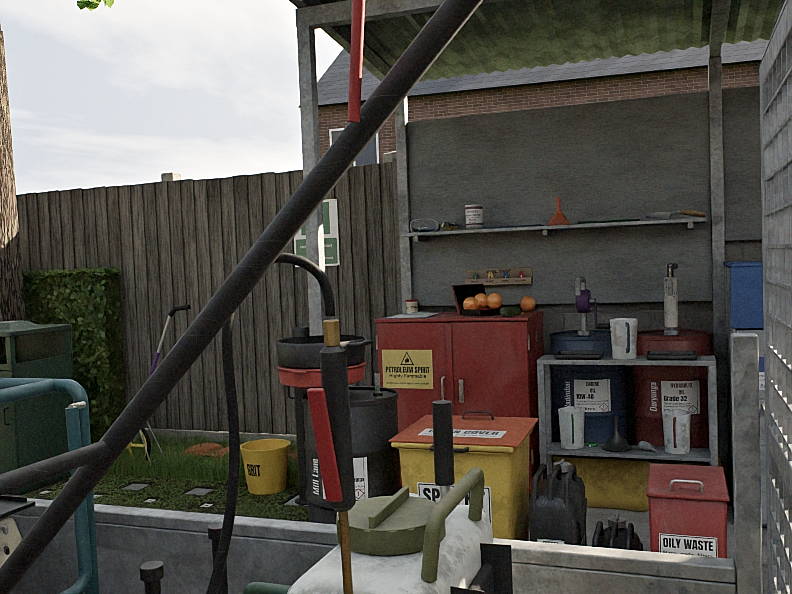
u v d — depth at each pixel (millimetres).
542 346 4168
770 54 955
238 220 4938
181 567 1494
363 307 4676
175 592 1502
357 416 2847
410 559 883
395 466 2961
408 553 899
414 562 874
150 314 5208
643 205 4023
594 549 1250
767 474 1095
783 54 862
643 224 3849
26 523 1620
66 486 712
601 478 3705
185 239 5081
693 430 3615
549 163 4173
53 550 1600
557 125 4148
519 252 4255
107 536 1551
